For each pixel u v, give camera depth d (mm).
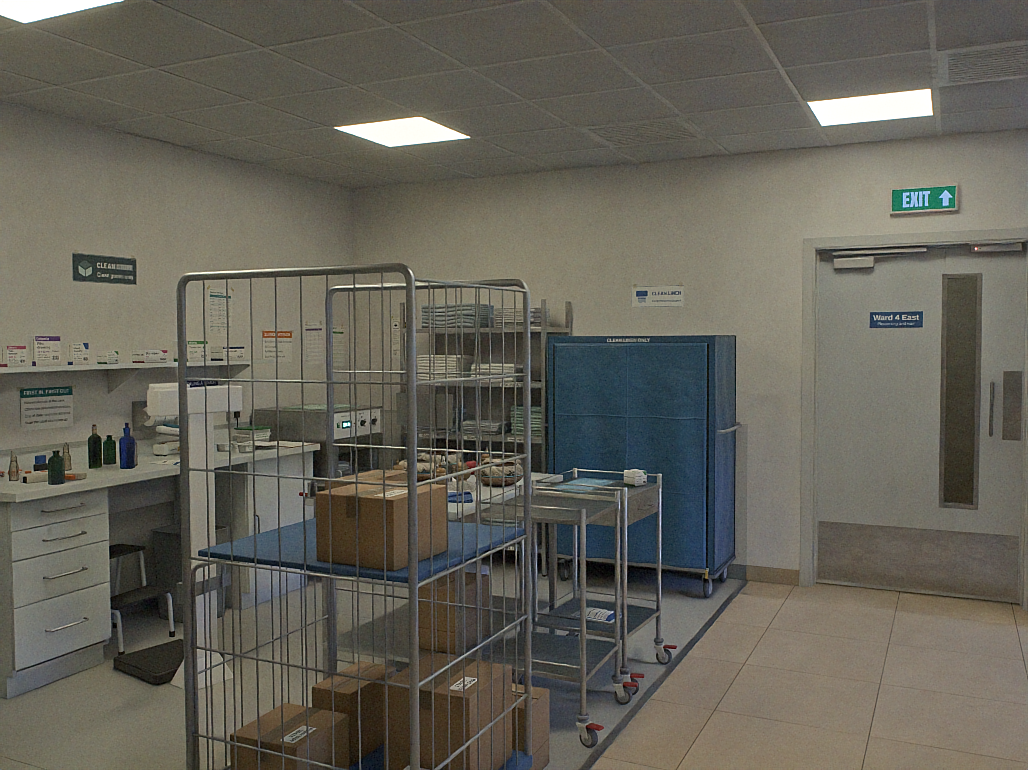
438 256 6728
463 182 6614
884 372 5544
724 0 3154
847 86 4232
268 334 6184
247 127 4997
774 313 5707
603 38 3548
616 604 3847
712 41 3588
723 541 5517
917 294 5447
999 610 5173
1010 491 5277
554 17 3315
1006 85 4221
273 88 4229
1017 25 3411
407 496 2456
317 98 4407
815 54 3755
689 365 5329
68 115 4710
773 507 5758
